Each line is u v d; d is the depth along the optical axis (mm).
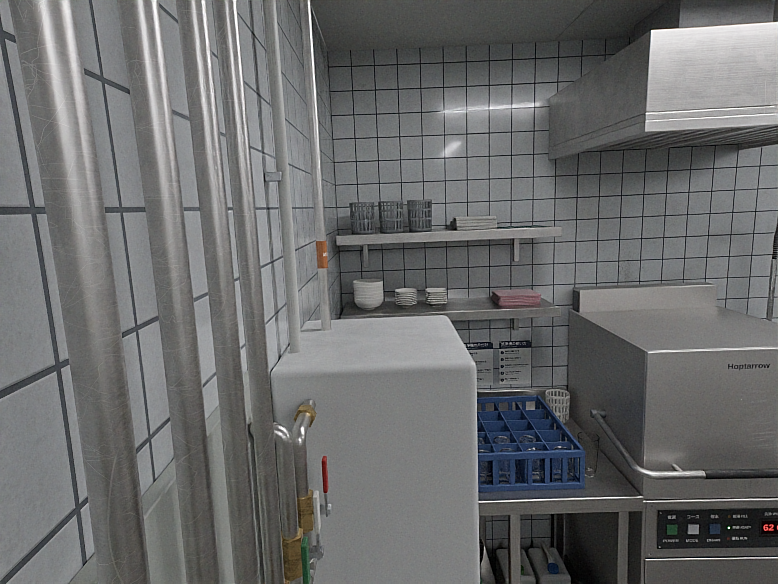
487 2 1647
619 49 2091
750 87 1356
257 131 838
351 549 887
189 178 535
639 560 1719
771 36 1336
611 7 1750
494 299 2088
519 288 2250
